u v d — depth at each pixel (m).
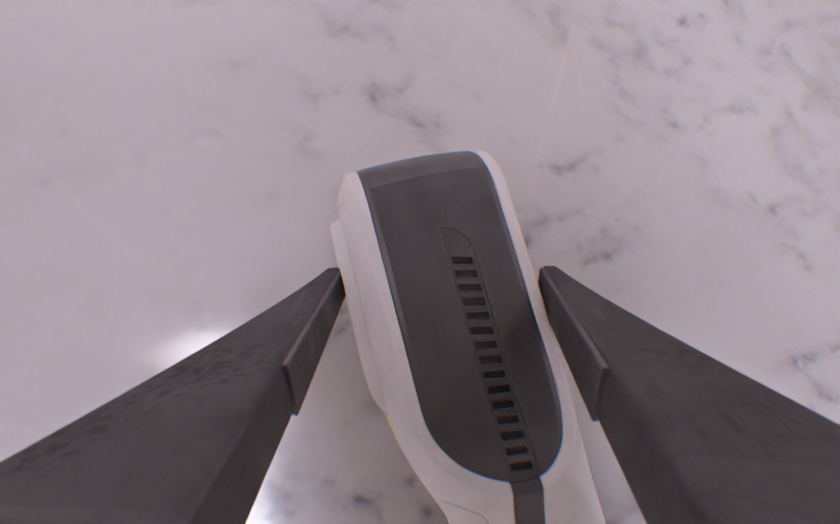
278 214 0.164
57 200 0.150
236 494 0.060
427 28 0.193
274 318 0.094
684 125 0.209
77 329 0.144
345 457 0.151
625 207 0.193
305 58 0.179
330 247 0.165
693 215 0.199
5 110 0.153
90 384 0.141
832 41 0.240
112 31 0.166
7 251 0.144
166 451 0.057
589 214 0.189
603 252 0.186
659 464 0.056
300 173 0.169
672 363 0.072
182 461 0.056
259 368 0.075
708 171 0.206
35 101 0.156
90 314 0.145
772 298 0.197
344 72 0.181
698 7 0.226
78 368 0.141
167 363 0.146
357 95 0.180
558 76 0.201
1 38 0.158
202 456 0.057
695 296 0.190
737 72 0.222
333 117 0.176
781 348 0.193
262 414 0.068
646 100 0.207
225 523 0.056
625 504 0.165
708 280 0.193
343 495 0.148
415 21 0.192
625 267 0.187
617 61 0.209
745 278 0.197
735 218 0.203
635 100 0.206
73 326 0.144
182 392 0.070
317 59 0.180
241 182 0.164
